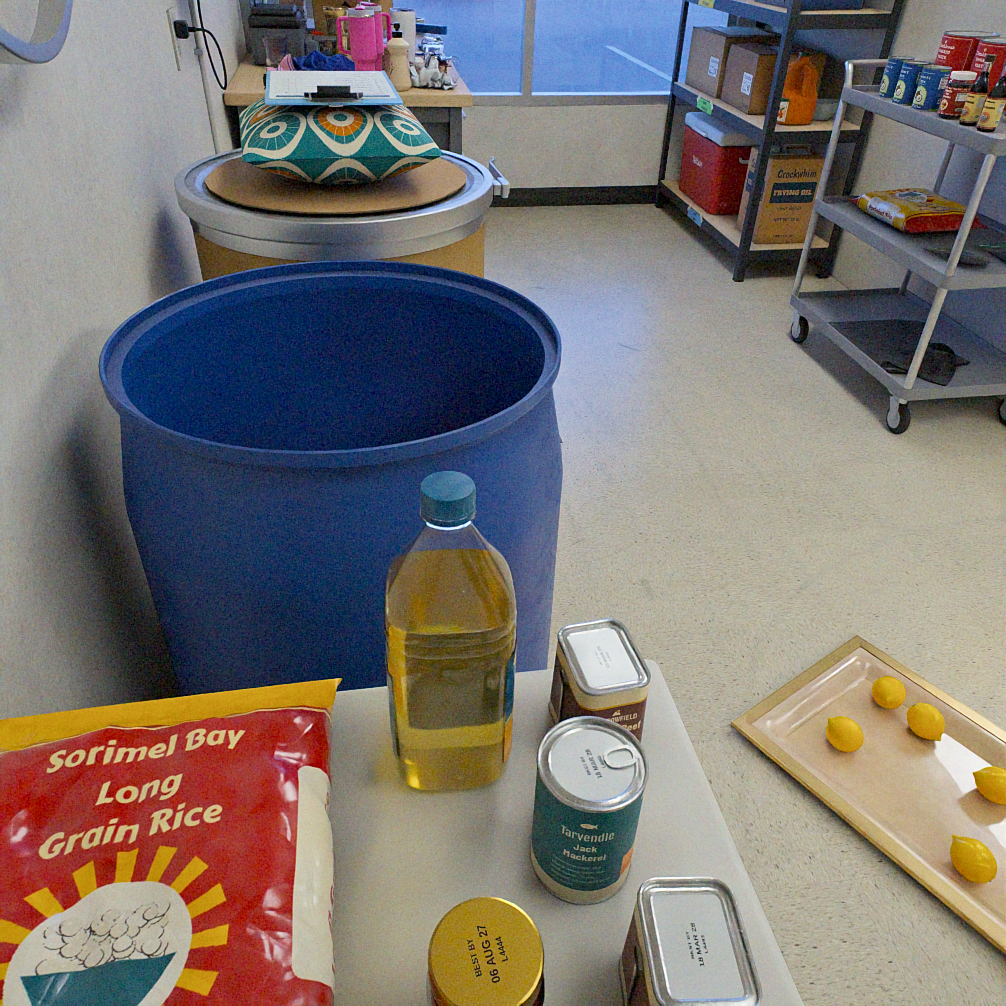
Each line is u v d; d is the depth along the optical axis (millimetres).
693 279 3734
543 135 4401
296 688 714
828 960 1301
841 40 3622
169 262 1627
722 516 2252
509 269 3783
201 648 1010
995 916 1343
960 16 2928
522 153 4436
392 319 1306
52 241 1030
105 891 529
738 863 628
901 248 2503
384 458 828
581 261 3895
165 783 589
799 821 1496
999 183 2793
